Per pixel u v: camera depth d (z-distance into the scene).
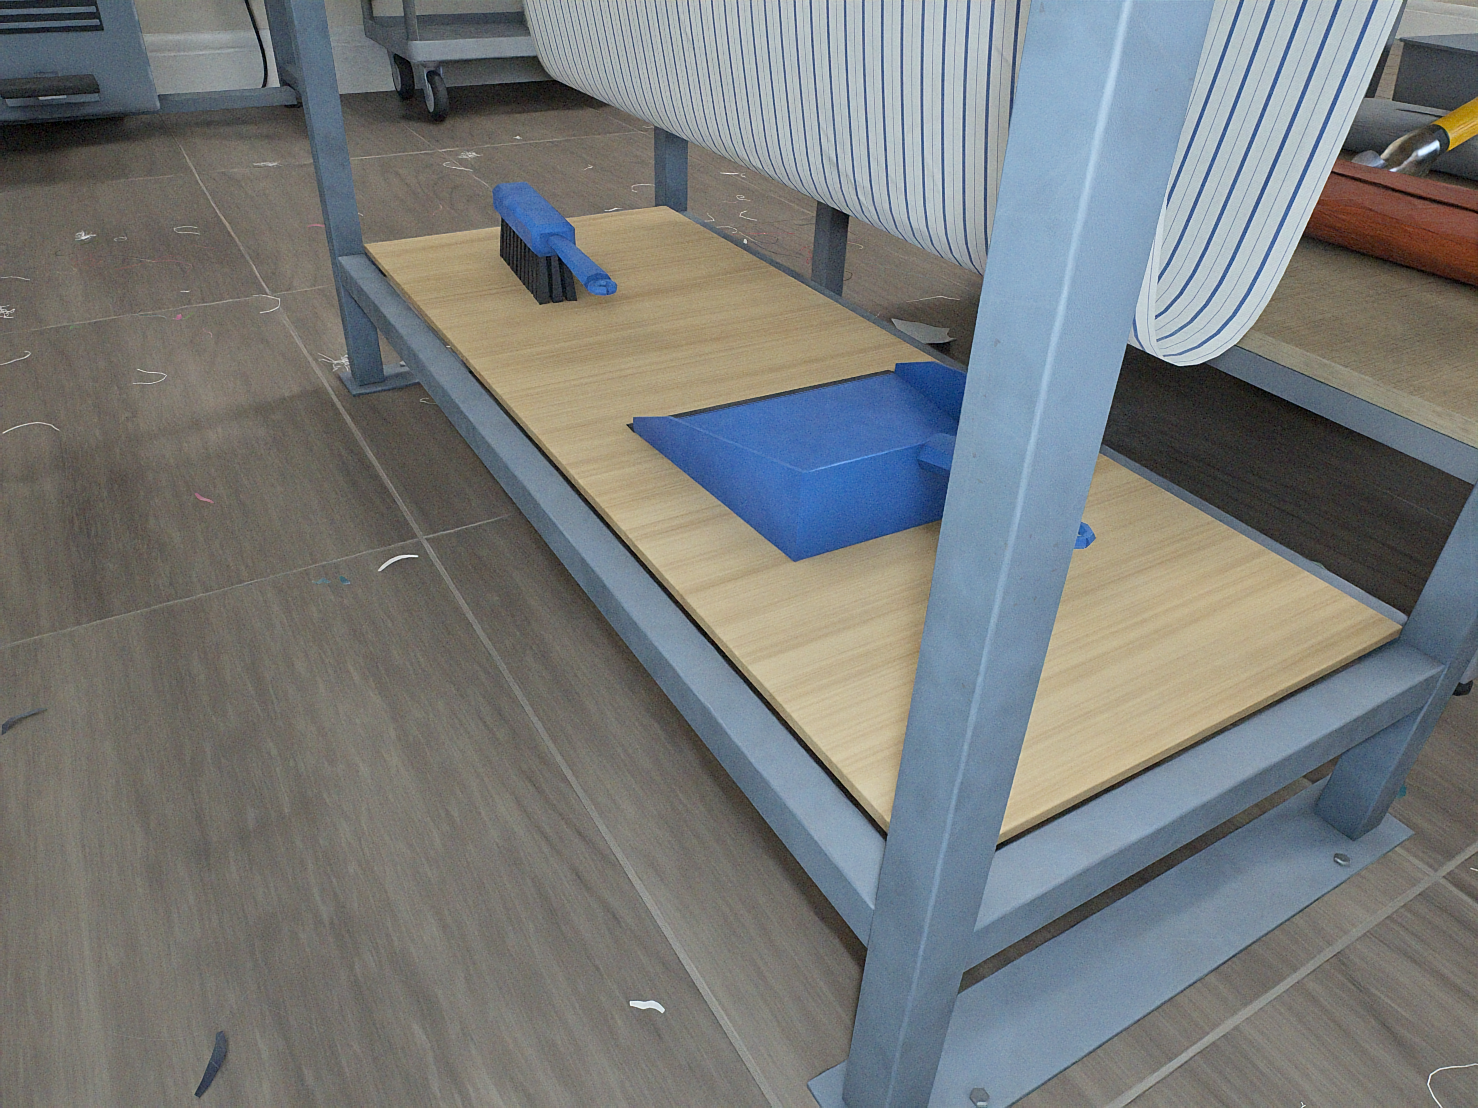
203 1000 0.550
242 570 0.869
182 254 1.494
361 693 0.751
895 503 0.647
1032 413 0.281
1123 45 0.230
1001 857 0.460
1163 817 0.483
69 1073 0.515
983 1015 0.557
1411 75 1.631
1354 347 0.840
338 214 1.052
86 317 1.294
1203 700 0.540
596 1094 0.518
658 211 1.214
